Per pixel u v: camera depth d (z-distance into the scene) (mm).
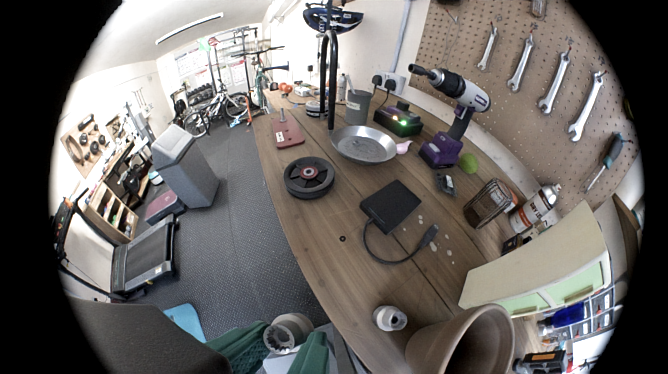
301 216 215
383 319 119
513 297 68
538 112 117
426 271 180
